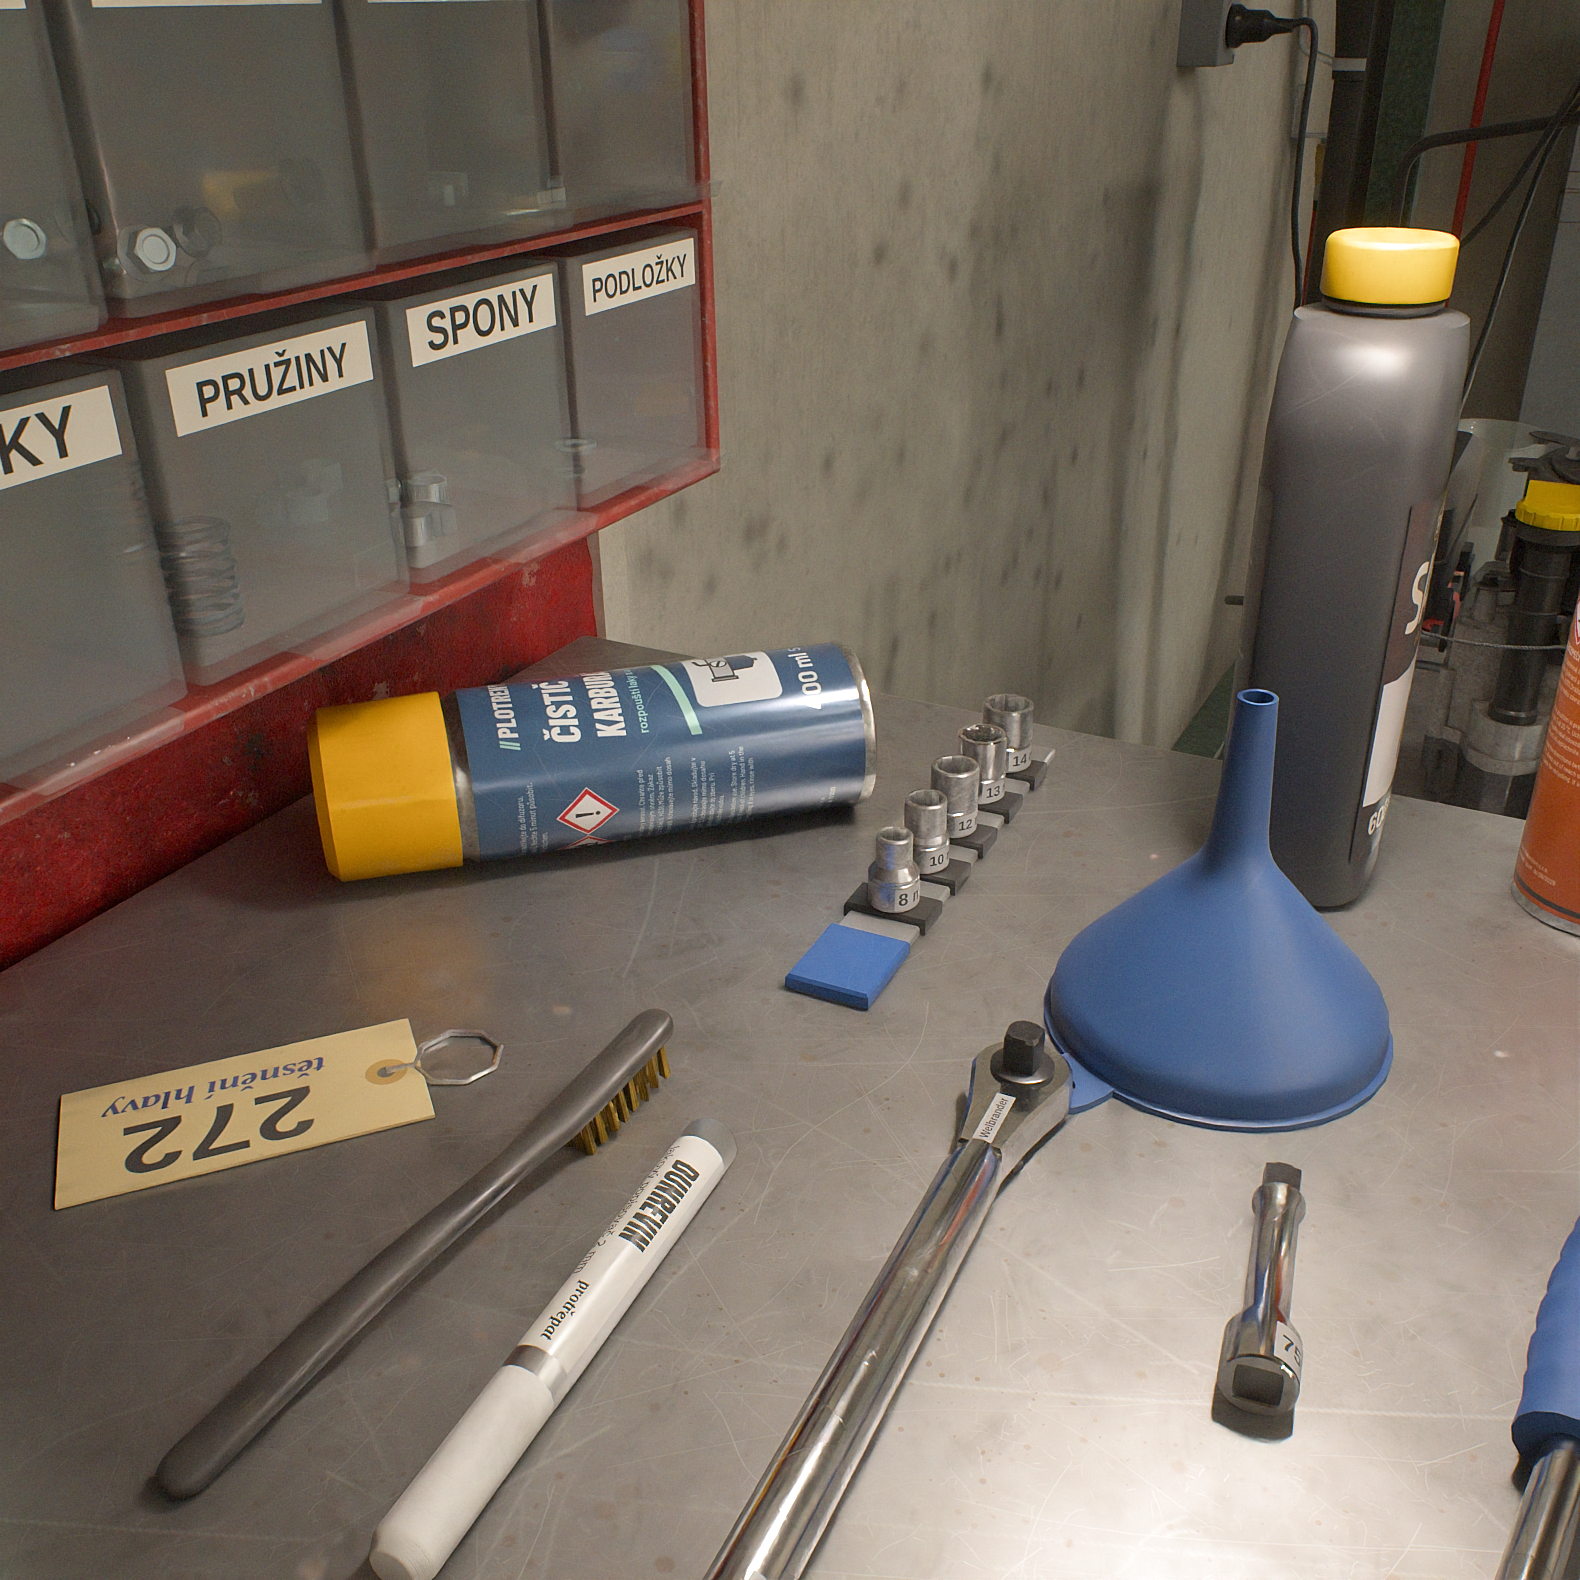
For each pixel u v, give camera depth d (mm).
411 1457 336
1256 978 431
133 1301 378
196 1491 327
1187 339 1761
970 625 1317
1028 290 1274
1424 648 1205
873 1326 342
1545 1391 324
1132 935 453
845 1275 382
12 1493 330
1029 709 603
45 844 541
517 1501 326
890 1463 333
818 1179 413
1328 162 1918
